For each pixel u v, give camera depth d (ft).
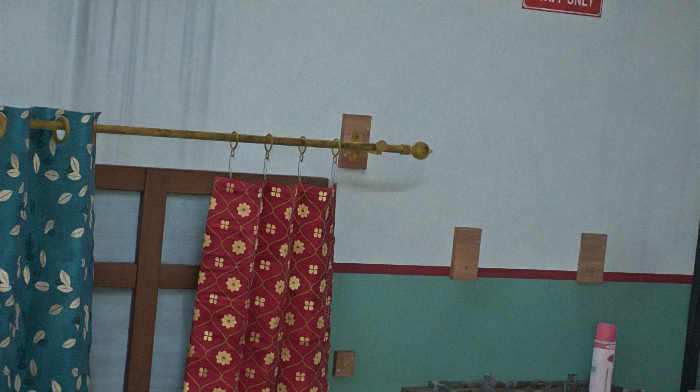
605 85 14.461
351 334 13.671
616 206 14.662
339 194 13.473
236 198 12.578
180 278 12.857
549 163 14.307
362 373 13.759
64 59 12.357
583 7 14.253
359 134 13.405
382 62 13.499
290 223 12.754
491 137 14.026
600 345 14.160
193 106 12.840
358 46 13.389
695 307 15.017
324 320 13.082
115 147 12.608
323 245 12.901
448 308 14.042
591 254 14.536
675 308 15.074
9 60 12.180
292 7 13.100
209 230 12.649
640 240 14.818
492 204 14.109
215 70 12.883
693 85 14.867
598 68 14.409
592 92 14.411
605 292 14.719
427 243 13.880
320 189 12.769
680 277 15.057
